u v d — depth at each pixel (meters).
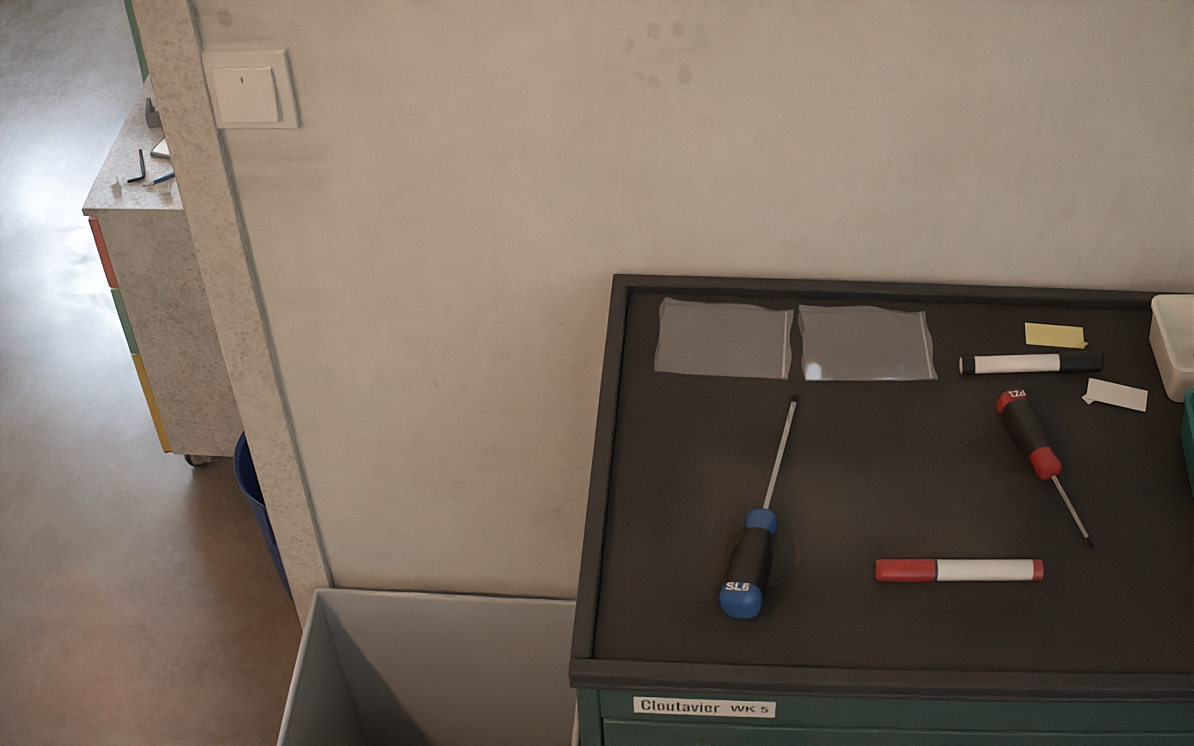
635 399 1.414
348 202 1.498
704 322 1.482
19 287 2.894
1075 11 1.294
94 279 2.903
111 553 2.436
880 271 1.515
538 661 1.940
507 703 2.005
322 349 1.641
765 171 1.440
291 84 1.399
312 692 1.849
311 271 1.564
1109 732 1.220
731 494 1.333
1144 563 1.267
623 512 1.322
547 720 2.025
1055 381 1.418
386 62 1.381
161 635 2.323
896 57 1.342
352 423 1.719
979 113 1.376
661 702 1.222
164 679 2.266
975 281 1.515
